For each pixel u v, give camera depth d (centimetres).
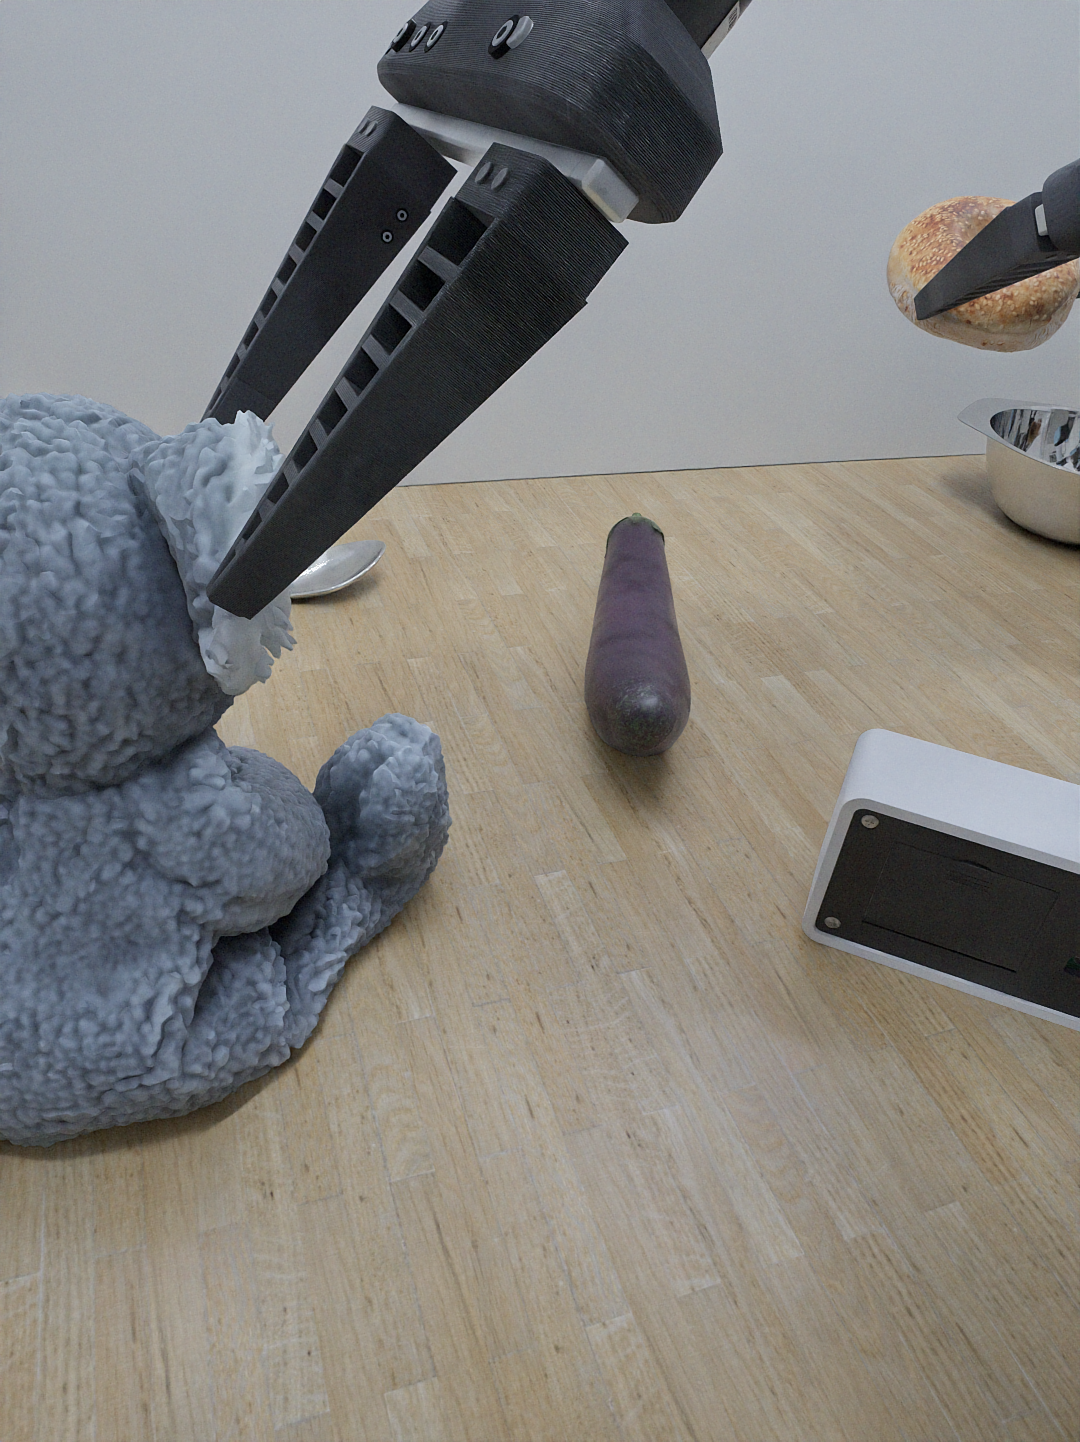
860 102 62.2
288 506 19.7
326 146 54.3
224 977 29.0
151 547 23.9
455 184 57.5
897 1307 26.9
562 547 61.9
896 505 71.7
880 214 67.0
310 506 19.8
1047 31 63.3
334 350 60.7
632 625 46.7
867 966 36.7
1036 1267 28.0
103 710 24.2
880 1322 26.5
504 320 17.7
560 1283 26.8
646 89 15.6
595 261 17.4
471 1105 30.8
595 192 16.4
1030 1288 27.6
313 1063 31.6
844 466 77.1
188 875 26.7
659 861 40.2
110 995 26.3
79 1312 25.1
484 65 18.3
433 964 35.1
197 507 22.3
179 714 25.9
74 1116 26.3
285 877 28.8
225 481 22.4
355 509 20.0
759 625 56.2
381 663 50.0
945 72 62.7
